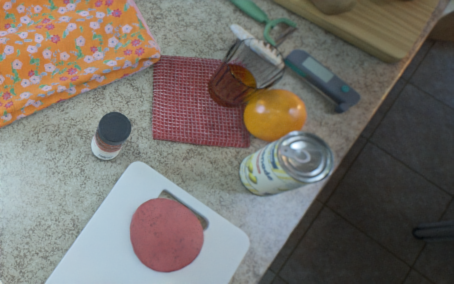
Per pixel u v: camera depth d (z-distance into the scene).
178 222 0.556
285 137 0.502
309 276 1.383
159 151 0.617
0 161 0.625
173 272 0.550
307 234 1.427
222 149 0.613
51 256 0.576
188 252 0.545
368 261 1.388
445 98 1.560
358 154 1.509
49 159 0.622
